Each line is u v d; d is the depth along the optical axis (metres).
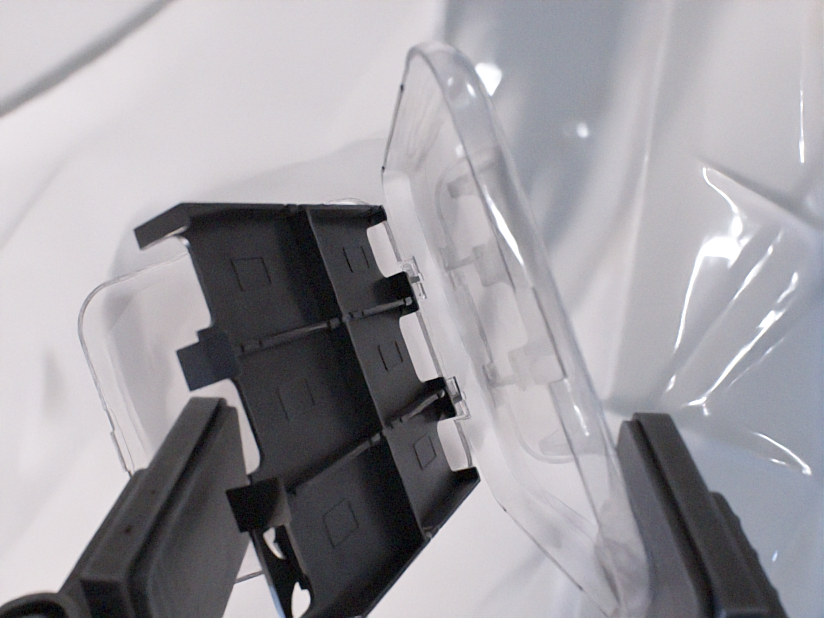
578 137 0.176
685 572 0.076
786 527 0.175
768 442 0.175
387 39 0.175
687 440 0.174
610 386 0.174
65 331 0.177
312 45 0.176
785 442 0.175
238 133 0.176
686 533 0.081
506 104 0.176
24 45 0.177
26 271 0.177
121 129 0.177
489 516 0.176
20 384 0.177
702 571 0.075
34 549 0.176
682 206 0.175
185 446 0.094
